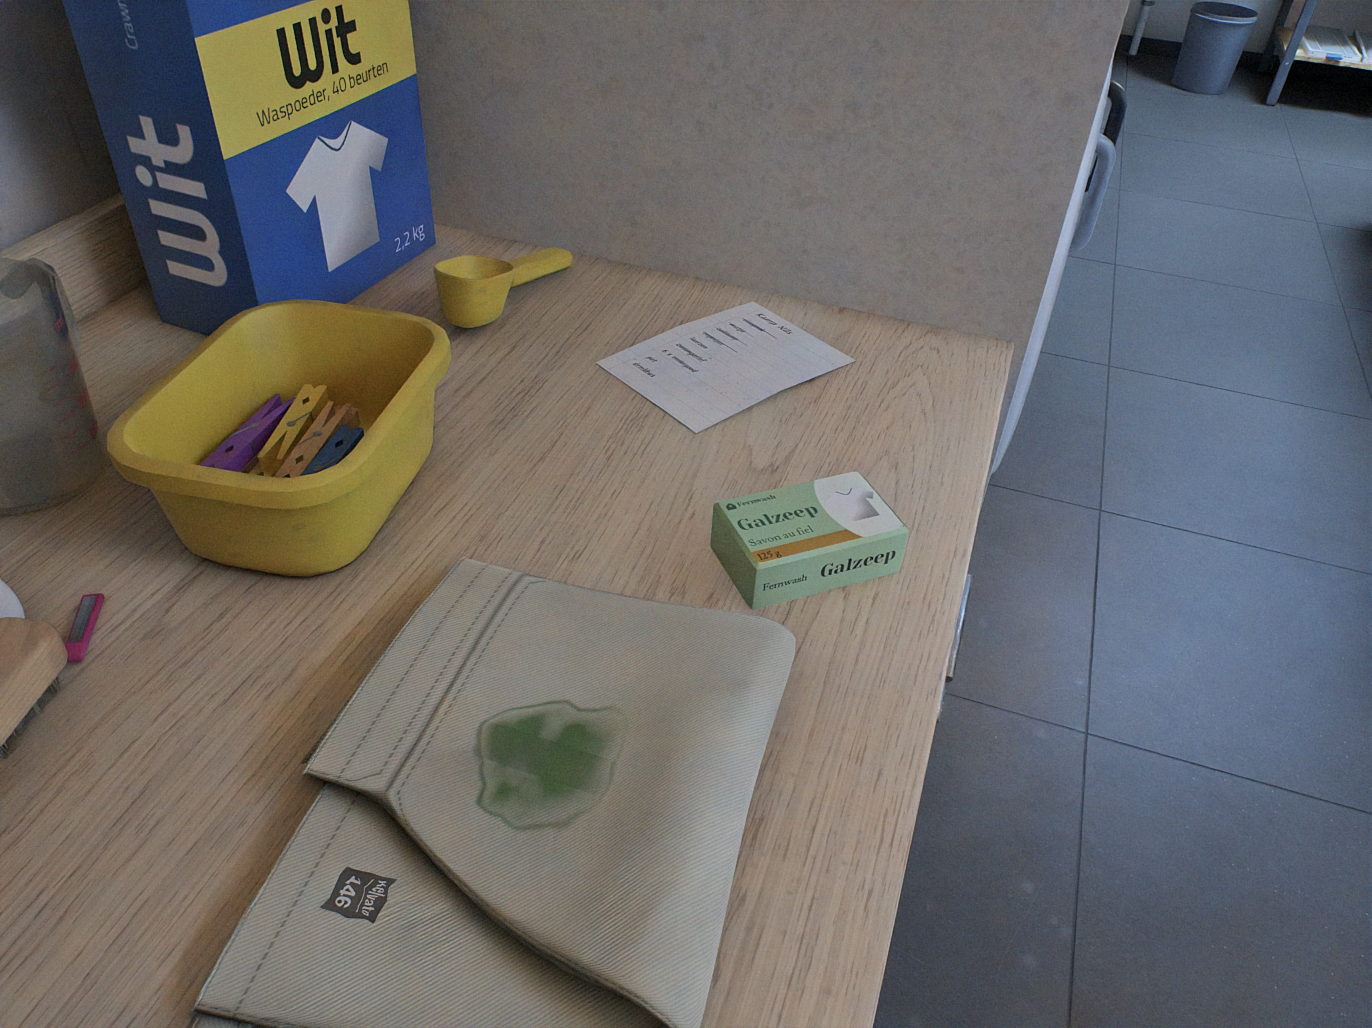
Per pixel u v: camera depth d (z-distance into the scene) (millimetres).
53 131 691
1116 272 2941
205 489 474
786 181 741
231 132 608
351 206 724
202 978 370
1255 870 1466
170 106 601
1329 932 1397
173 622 502
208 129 600
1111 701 1697
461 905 389
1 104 651
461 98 787
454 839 401
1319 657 1798
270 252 665
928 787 1549
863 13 658
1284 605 1896
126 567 530
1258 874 1461
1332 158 3759
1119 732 1648
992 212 706
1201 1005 1311
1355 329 2743
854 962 386
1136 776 1583
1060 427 2315
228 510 495
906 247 741
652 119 747
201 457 555
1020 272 724
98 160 730
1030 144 672
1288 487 2180
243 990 360
